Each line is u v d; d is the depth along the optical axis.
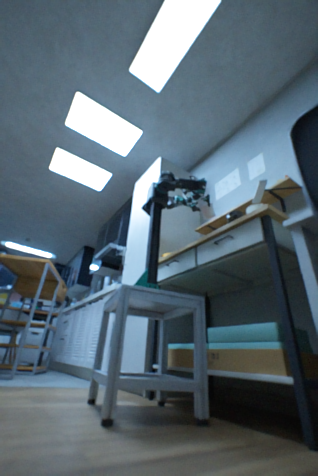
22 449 0.526
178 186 1.389
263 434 0.806
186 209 2.346
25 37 1.821
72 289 5.107
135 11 1.640
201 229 2.110
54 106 2.311
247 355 0.953
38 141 2.708
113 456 0.527
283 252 1.136
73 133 2.577
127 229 3.155
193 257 1.386
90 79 2.063
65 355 2.897
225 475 0.477
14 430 0.648
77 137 2.620
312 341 1.228
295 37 1.706
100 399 1.236
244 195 1.990
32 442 0.572
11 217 4.293
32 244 5.300
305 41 1.722
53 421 0.764
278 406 1.253
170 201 1.852
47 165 3.043
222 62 1.878
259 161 1.970
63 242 5.091
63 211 3.991
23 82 2.126
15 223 4.484
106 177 3.093
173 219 2.180
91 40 1.808
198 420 0.858
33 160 2.981
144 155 2.782
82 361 2.342
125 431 0.718
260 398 1.343
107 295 2.351
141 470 0.470
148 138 2.566
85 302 2.856
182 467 0.498
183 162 2.836
